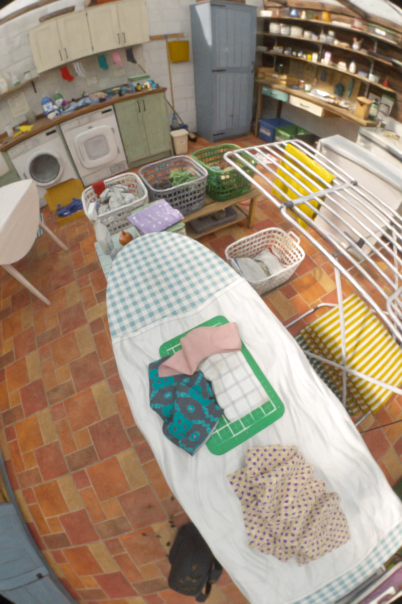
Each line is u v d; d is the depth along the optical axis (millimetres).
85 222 2172
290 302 1624
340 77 1734
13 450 1118
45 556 744
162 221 964
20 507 915
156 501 1025
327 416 431
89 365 1435
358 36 1138
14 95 1533
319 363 1197
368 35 956
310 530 273
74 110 1832
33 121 1922
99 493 1035
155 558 838
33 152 1860
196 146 2930
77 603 534
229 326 532
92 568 758
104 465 1122
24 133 1683
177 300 593
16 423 1216
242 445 417
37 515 908
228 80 2263
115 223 1334
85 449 1165
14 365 1428
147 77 2012
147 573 777
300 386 467
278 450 394
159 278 630
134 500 1024
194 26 1728
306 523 294
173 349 522
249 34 1764
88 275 1818
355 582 204
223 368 486
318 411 439
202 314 567
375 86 1487
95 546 851
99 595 630
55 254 1968
